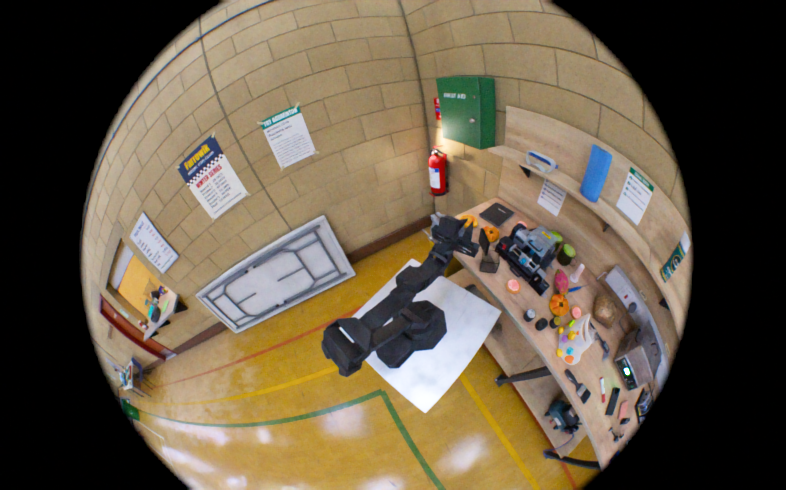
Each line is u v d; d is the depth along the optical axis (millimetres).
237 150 907
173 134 485
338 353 327
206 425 859
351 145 1301
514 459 548
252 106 756
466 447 775
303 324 1753
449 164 1466
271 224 1427
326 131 1142
